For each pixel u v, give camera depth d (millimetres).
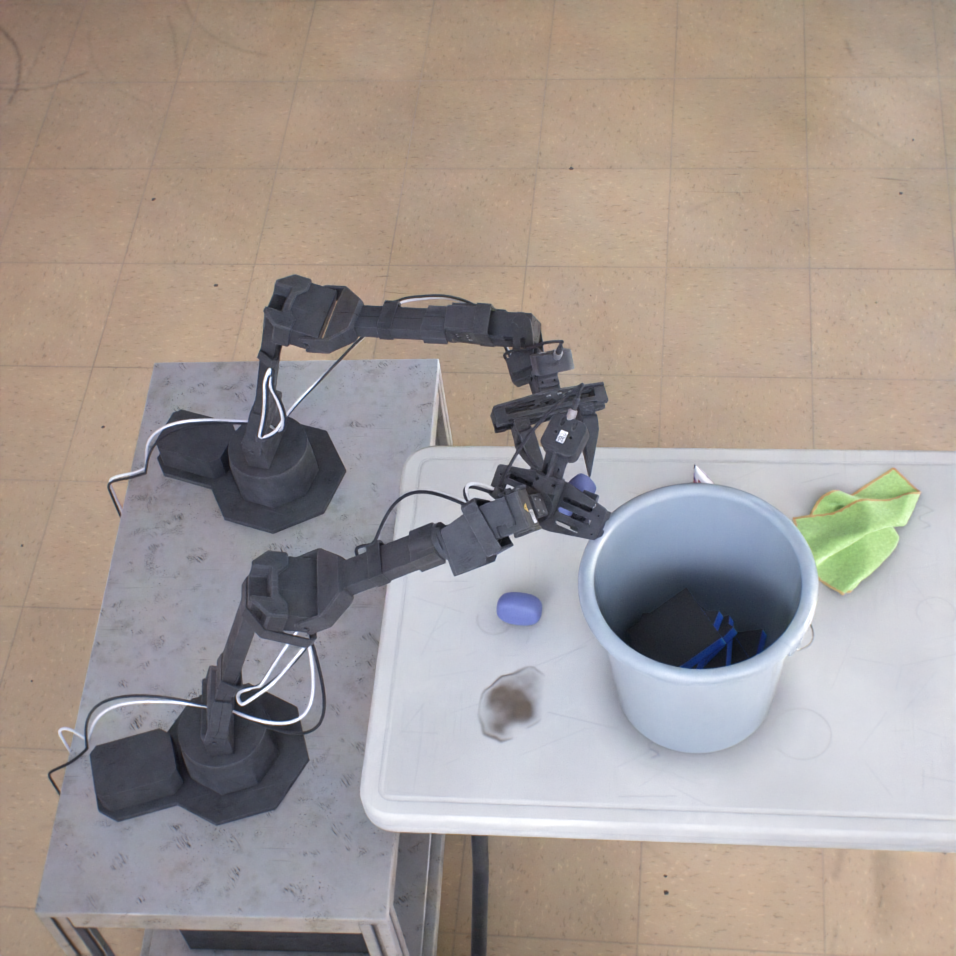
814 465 2526
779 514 2154
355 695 2505
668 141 4018
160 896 2348
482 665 2379
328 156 4095
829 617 2373
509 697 2345
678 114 4069
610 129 4060
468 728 2324
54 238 4017
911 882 2910
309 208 3998
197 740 2391
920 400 3506
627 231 3860
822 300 3688
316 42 4346
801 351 3611
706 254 3797
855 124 3994
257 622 2123
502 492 2045
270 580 2130
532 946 2906
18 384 3760
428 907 2817
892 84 4061
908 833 2179
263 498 2694
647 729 2249
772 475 2523
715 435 3502
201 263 3925
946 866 2921
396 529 2530
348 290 2404
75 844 2406
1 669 3330
